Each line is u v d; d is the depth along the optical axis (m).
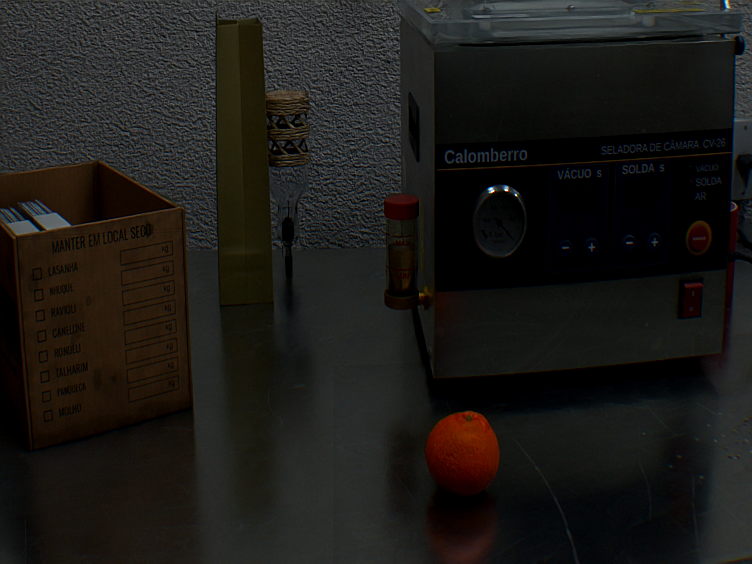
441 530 0.721
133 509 0.762
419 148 1.111
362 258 1.412
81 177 1.141
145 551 0.702
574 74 0.931
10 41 1.579
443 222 0.942
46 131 1.584
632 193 0.932
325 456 0.850
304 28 1.557
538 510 0.735
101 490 0.790
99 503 0.769
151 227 0.923
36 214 1.037
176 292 0.940
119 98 1.575
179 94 1.571
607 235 0.936
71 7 1.571
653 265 0.935
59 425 0.869
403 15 1.365
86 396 0.885
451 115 0.938
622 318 0.941
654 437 0.828
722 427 0.827
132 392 0.913
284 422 0.918
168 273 0.934
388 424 0.905
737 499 0.707
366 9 1.551
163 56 1.569
